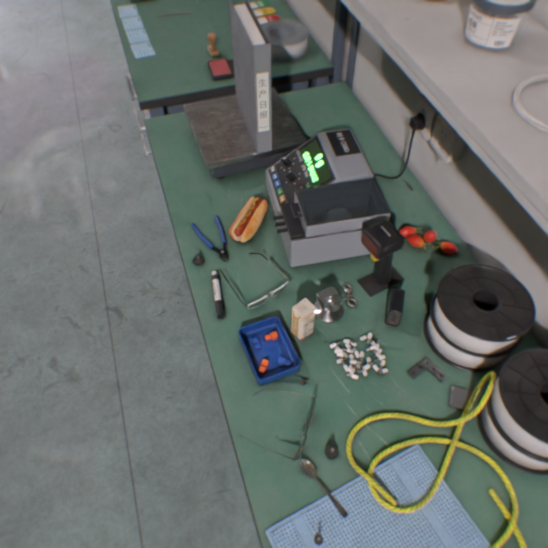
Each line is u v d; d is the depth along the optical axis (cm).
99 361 210.2
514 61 86.9
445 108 82.2
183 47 197.6
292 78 186.9
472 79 83.7
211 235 137.4
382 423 105.1
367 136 163.0
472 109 78.6
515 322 104.0
